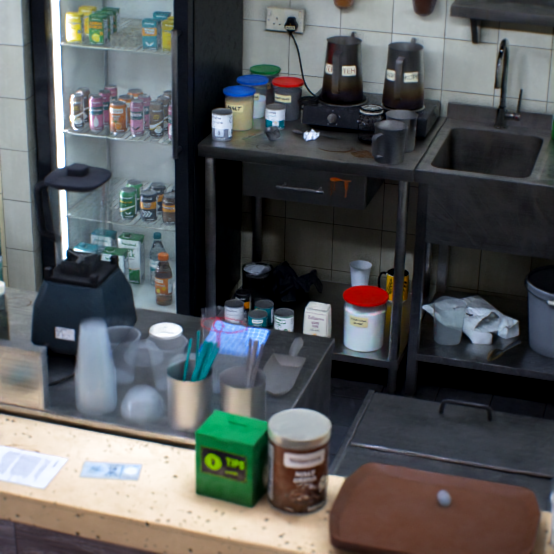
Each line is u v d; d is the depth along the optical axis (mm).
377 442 3065
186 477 2818
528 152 4867
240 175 5339
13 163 4908
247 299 5022
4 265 5098
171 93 4580
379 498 2716
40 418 3029
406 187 4518
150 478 2811
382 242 5307
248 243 5488
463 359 4727
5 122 4850
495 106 4953
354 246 5351
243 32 5136
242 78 4938
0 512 2777
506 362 4710
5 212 5003
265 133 4712
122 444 2934
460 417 3175
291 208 5368
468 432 3111
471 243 4522
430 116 4800
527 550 2531
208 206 4766
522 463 2988
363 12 4963
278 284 5283
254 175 4654
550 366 4686
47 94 4788
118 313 3272
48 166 4903
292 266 5469
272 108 4809
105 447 2921
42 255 5112
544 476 2949
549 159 4616
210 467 2719
